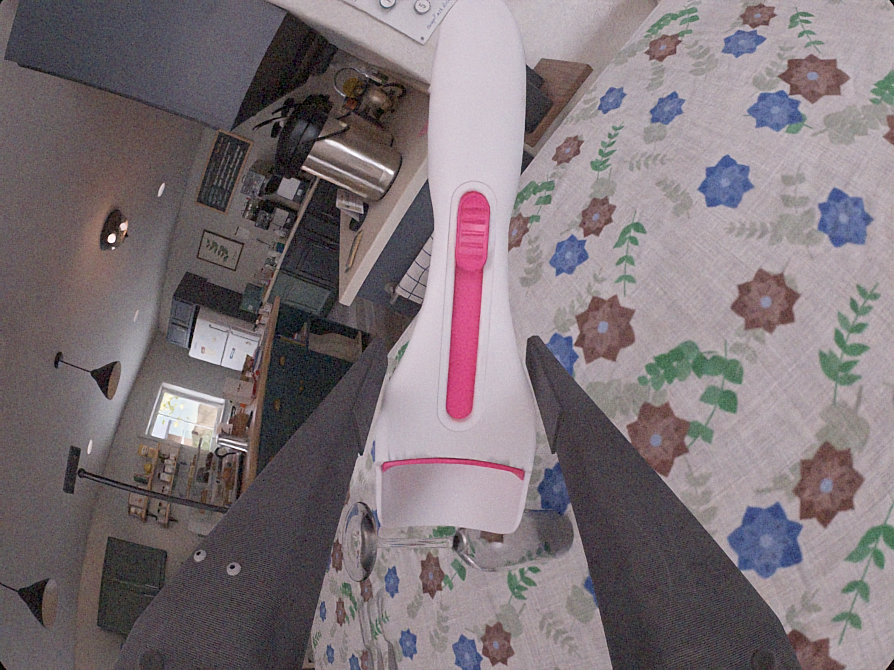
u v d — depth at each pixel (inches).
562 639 10.97
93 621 73.64
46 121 32.48
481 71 4.29
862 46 5.39
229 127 26.82
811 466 6.75
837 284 7.18
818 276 7.78
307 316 120.84
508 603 13.70
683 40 13.71
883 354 5.59
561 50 27.53
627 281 14.32
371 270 41.09
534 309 18.58
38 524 53.88
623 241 14.99
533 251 19.94
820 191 7.86
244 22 21.11
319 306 187.59
